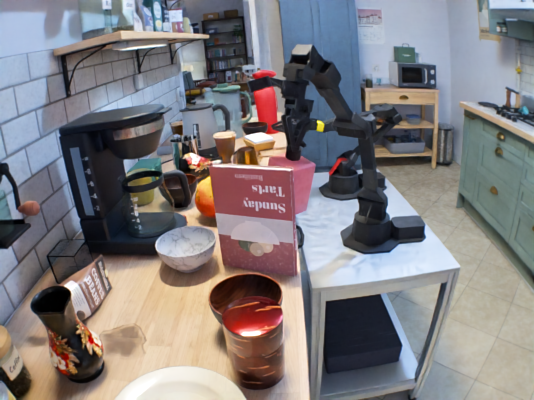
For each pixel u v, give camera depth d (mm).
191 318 655
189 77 8051
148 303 702
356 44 3212
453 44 3391
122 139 764
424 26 3443
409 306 1848
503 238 2107
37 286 768
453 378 1333
